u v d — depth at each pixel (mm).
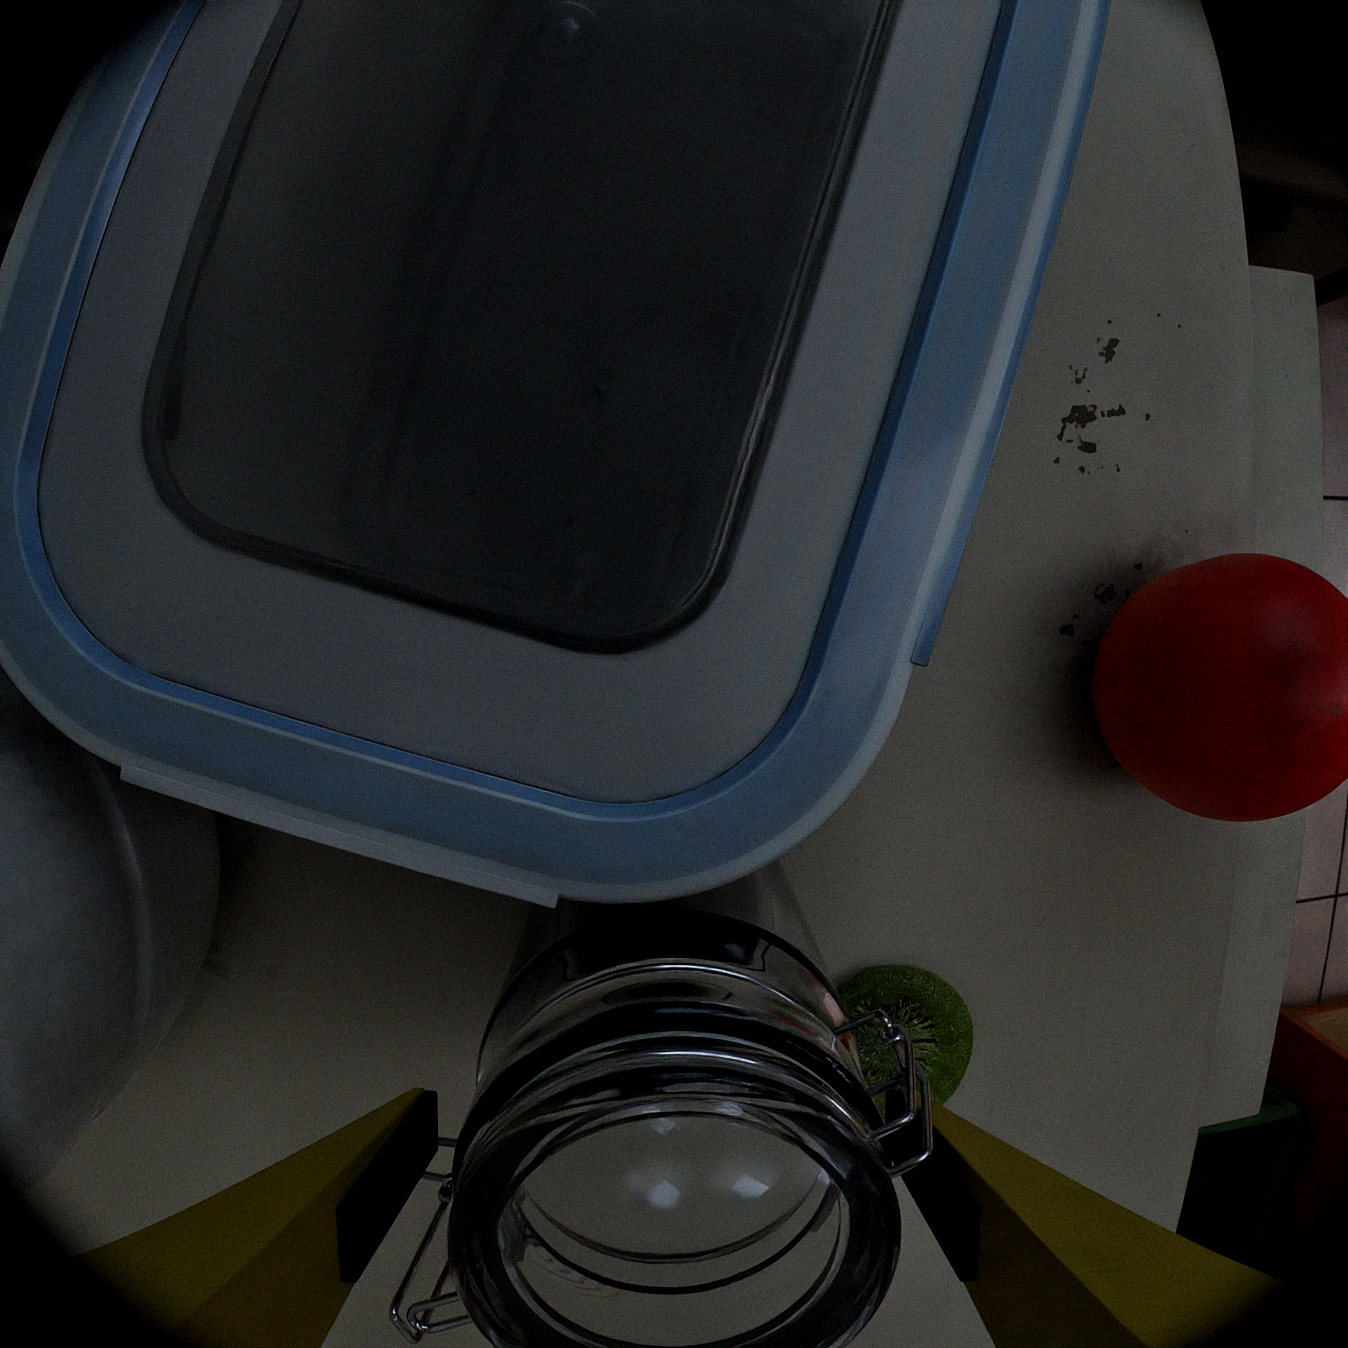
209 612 86
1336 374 1029
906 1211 188
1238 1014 208
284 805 86
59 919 98
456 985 174
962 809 175
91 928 104
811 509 88
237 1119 176
